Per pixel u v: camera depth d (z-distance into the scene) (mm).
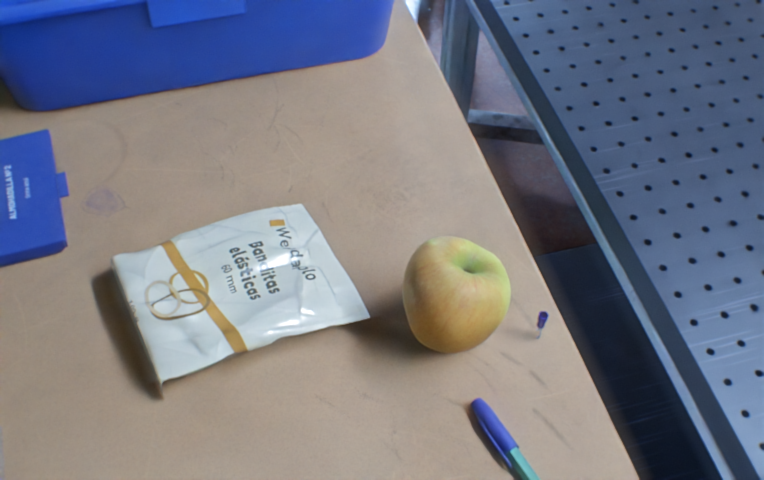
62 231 612
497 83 2096
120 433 537
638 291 687
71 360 567
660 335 666
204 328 558
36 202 627
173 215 643
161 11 637
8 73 663
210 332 557
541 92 789
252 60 717
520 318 597
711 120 769
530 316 598
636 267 680
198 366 546
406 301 549
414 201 657
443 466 531
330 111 713
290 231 619
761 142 755
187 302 568
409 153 687
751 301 651
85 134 691
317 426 544
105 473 521
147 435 537
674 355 650
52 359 567
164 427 541
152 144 686
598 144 746
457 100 1127
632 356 1375
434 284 528
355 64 749
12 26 624
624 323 1412
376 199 657
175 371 542
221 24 676
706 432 645
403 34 775
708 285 661
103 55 670
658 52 823
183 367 544
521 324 594
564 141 763
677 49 827
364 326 590
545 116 795
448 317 525
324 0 684
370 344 581
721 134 759
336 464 530
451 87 1097
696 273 666
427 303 529
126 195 654
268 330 558
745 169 734
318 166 676
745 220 700
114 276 609
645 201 709
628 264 695
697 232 691
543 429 547
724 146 750
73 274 609
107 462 525
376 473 527
